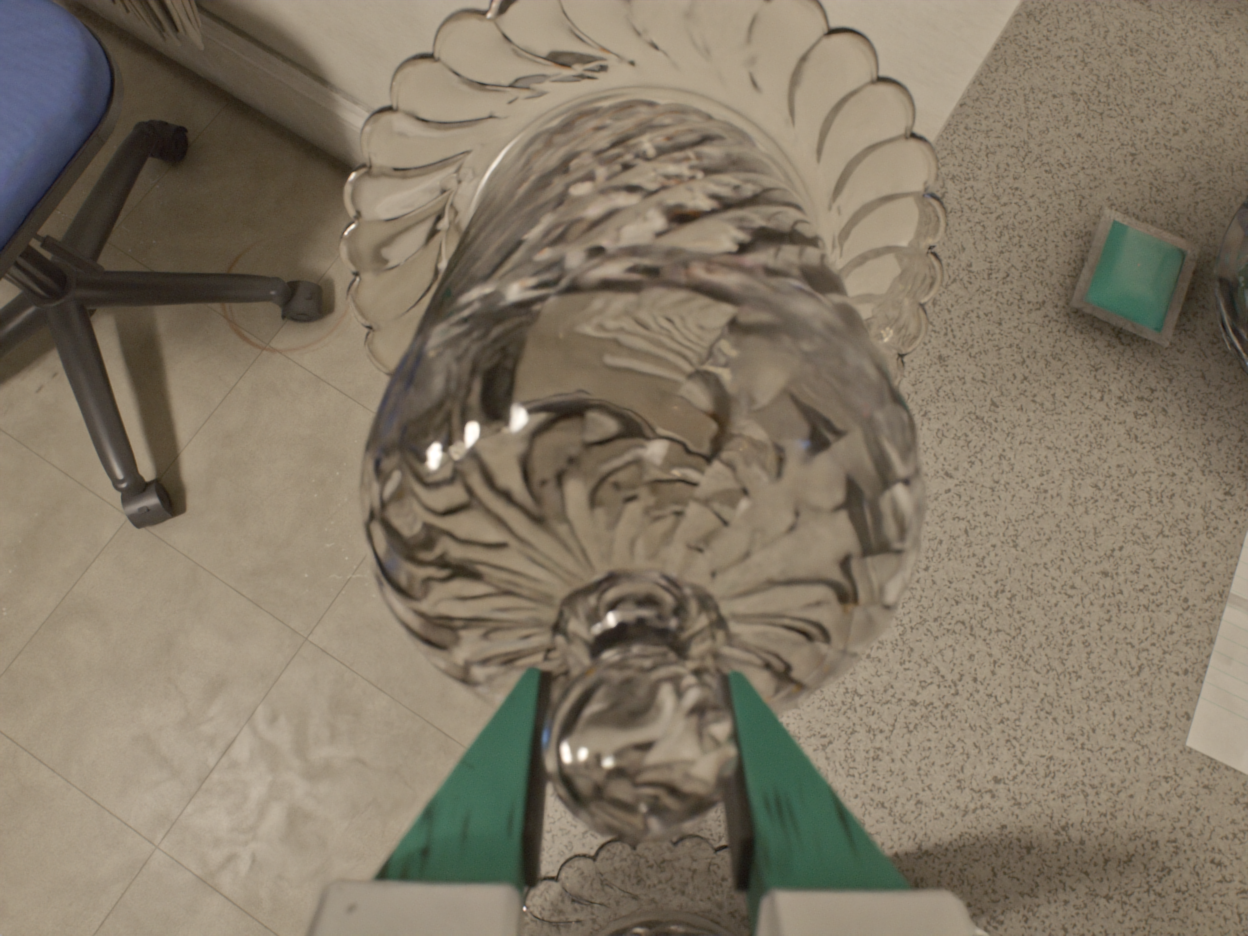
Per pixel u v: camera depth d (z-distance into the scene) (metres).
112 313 1.366
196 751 1.204
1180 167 0.452
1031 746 0.375
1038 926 0.356
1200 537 0.401
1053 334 0.425
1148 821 0.368
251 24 1.247
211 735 1.210
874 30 0.650
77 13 1.505
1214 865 0.365
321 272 1.395
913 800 0.367
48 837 1.171
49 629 1.240
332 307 1.380
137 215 1.410
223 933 1.148
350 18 1.074
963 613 0.388
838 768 0.370
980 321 0.425
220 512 1.291
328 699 1.228
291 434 1.325
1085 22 0.473
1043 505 0.402
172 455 1.310
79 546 1.271
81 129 0.871
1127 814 0.369
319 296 1.346
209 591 1.261
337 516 1.295
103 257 1.389
